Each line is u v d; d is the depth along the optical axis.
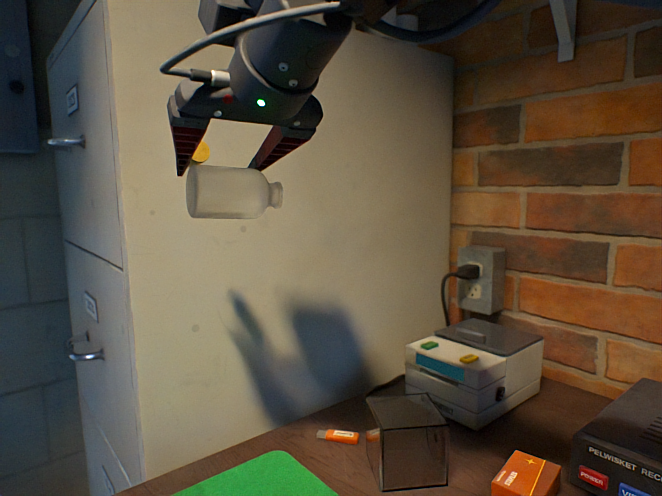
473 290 0.826
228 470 0.528
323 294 0.712
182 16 0.529
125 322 0.555
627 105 0.648
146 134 0.517
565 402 0.688
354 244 0.743
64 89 0.715
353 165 0.723
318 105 0.383
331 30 0.272
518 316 0.816
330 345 0.732
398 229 0.807
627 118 0.650
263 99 0.314
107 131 0.530
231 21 0.343
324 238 0.701
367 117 0.731
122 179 0.506
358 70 0.709
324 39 0.272
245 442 0.593
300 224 0.669
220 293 0.598
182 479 0.519
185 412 0.584
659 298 0.641
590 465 0.479
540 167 0.757
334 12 0.281
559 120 0.725
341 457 0.558
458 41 0.854
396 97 0.769
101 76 0.527
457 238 0.902
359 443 0.588
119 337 0.589
